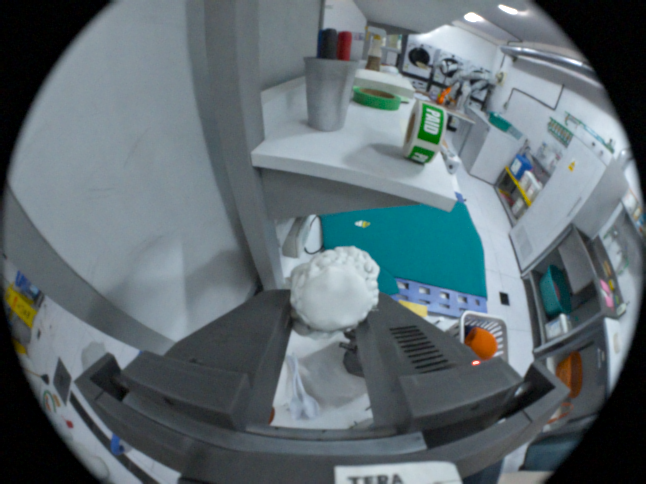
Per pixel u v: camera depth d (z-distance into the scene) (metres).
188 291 0.301
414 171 0.215
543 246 1.394
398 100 0.349
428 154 0.199
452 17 0.316
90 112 0.077
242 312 0.087
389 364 0.056
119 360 0.981
